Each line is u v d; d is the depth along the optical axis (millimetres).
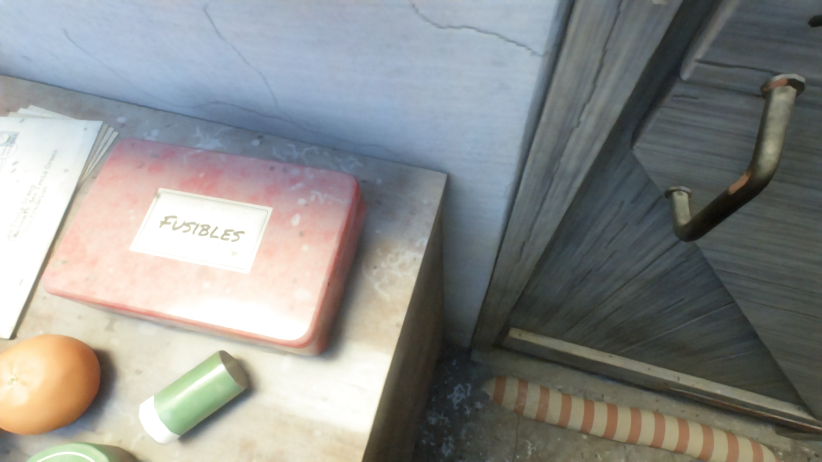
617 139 326
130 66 378
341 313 345
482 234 485
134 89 413
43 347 299
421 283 434
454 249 548
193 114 425
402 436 627
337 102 341
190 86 380
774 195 301
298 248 313
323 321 307
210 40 317
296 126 391
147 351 342
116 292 308
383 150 386
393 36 264
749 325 563
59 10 335
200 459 310
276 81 339
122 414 325
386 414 414
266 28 289
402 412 550
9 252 376
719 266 408
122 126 427
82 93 446
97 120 432
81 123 425
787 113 218
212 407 303
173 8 298
